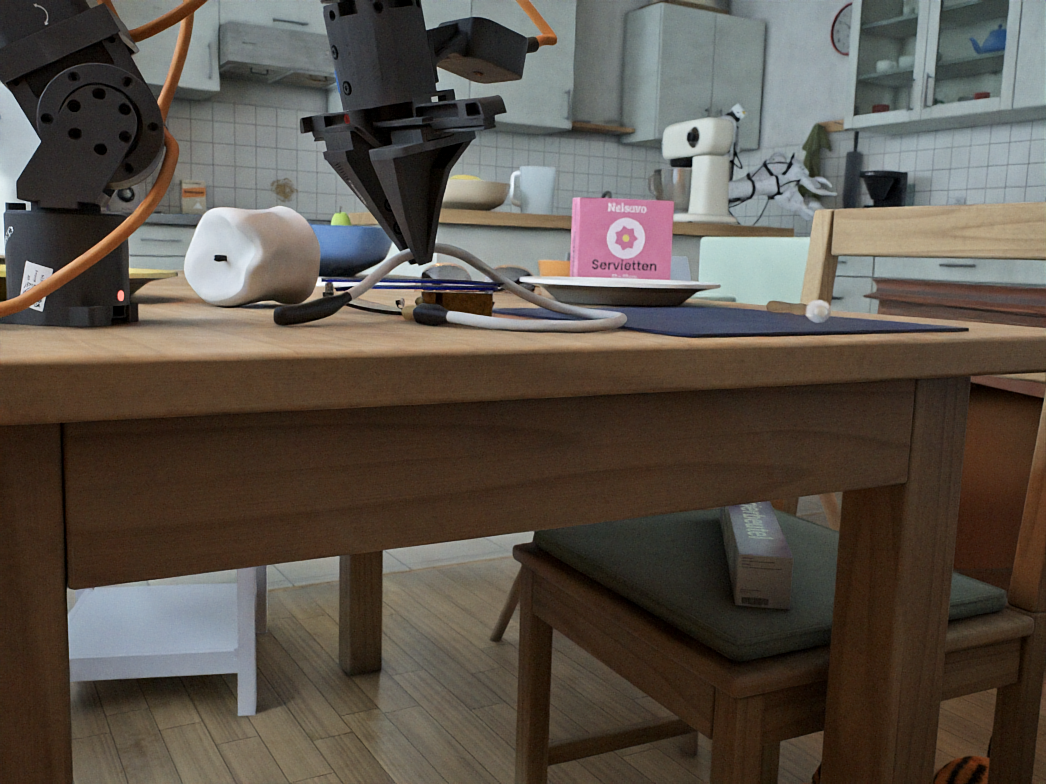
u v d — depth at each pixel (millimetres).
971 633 948
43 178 497
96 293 523
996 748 1038
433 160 606
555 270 1816
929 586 783
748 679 826
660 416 625
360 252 1581
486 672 1901
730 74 5680
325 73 4417
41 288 495
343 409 519
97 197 506
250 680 1687
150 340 457
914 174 4936
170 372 406
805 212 4801
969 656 971
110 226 526
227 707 1723
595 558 1062
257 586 2048
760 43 5759
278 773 1512
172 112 4543
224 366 416
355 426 524
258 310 699
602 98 5686
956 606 964
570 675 1900
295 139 4838
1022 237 1050
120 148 506
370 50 559
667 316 742
